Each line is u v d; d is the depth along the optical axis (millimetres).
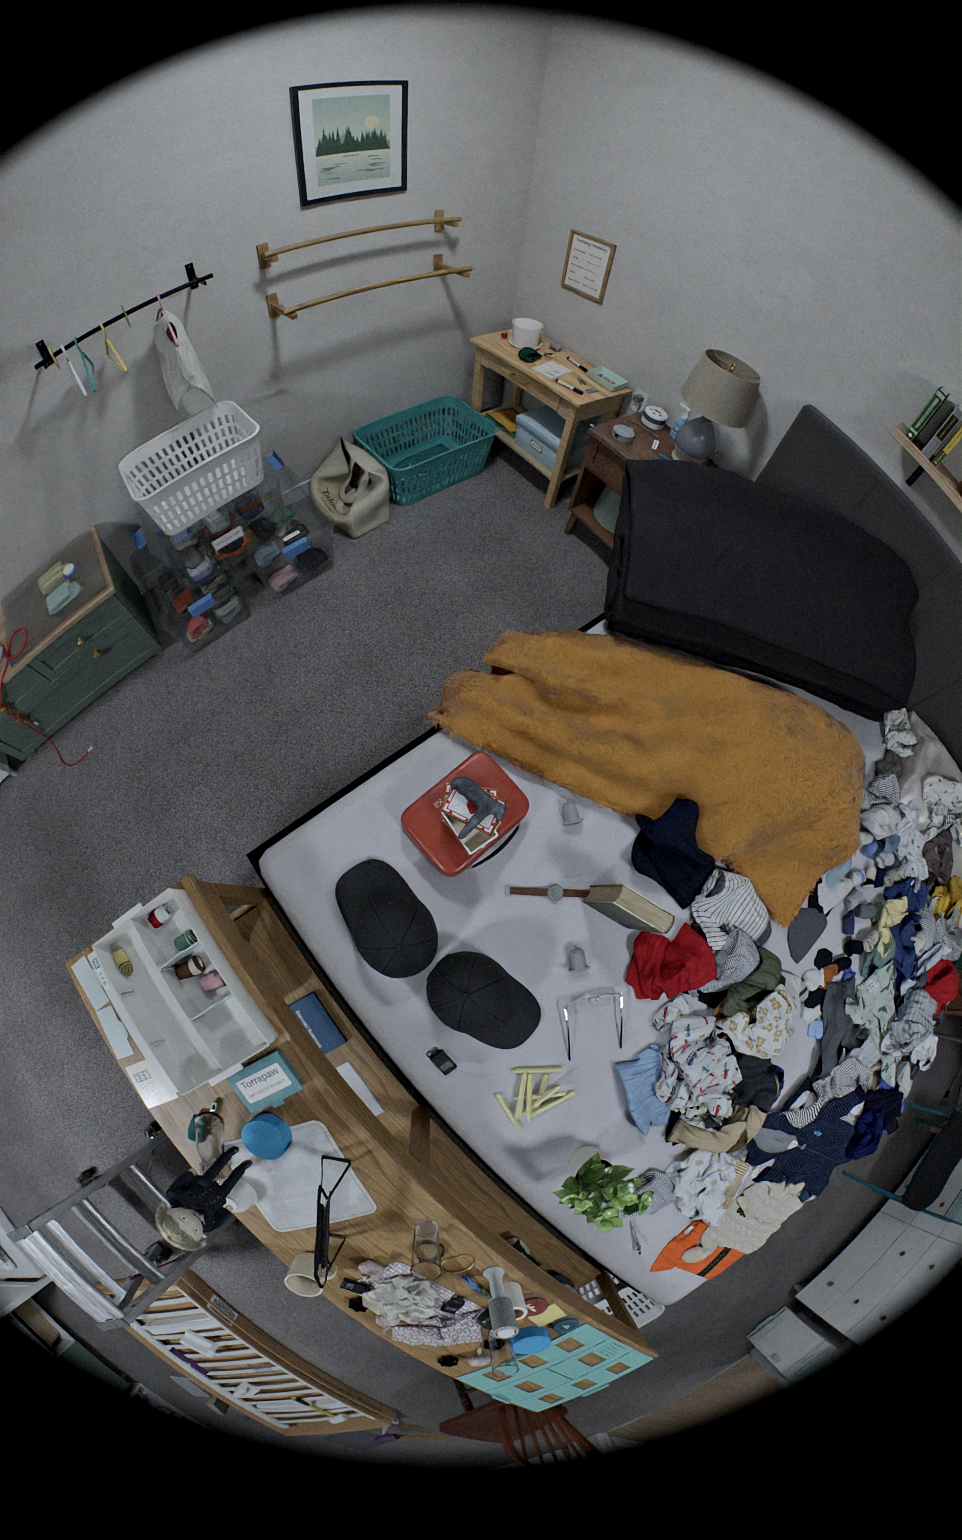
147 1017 774
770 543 1050
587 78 470
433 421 2254
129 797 1662
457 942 1026
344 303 1373
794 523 1034
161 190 580
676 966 977
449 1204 718
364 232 1043
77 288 708
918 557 979
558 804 1138
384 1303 548
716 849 1014
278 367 1483
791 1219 1065
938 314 453
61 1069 1249
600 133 709
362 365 1704
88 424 1153
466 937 1030
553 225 1243
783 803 951
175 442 1349
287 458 1923
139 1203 1066
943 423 686
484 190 1092
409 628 1942
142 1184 920
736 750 1025
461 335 1817
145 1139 1198
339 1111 751
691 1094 857
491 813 940
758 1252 1009
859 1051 848
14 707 1382
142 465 1325
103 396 1108
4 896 1470
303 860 1071
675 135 559
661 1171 820
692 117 449
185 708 1794
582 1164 771
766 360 1088
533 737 1132
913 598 1010
